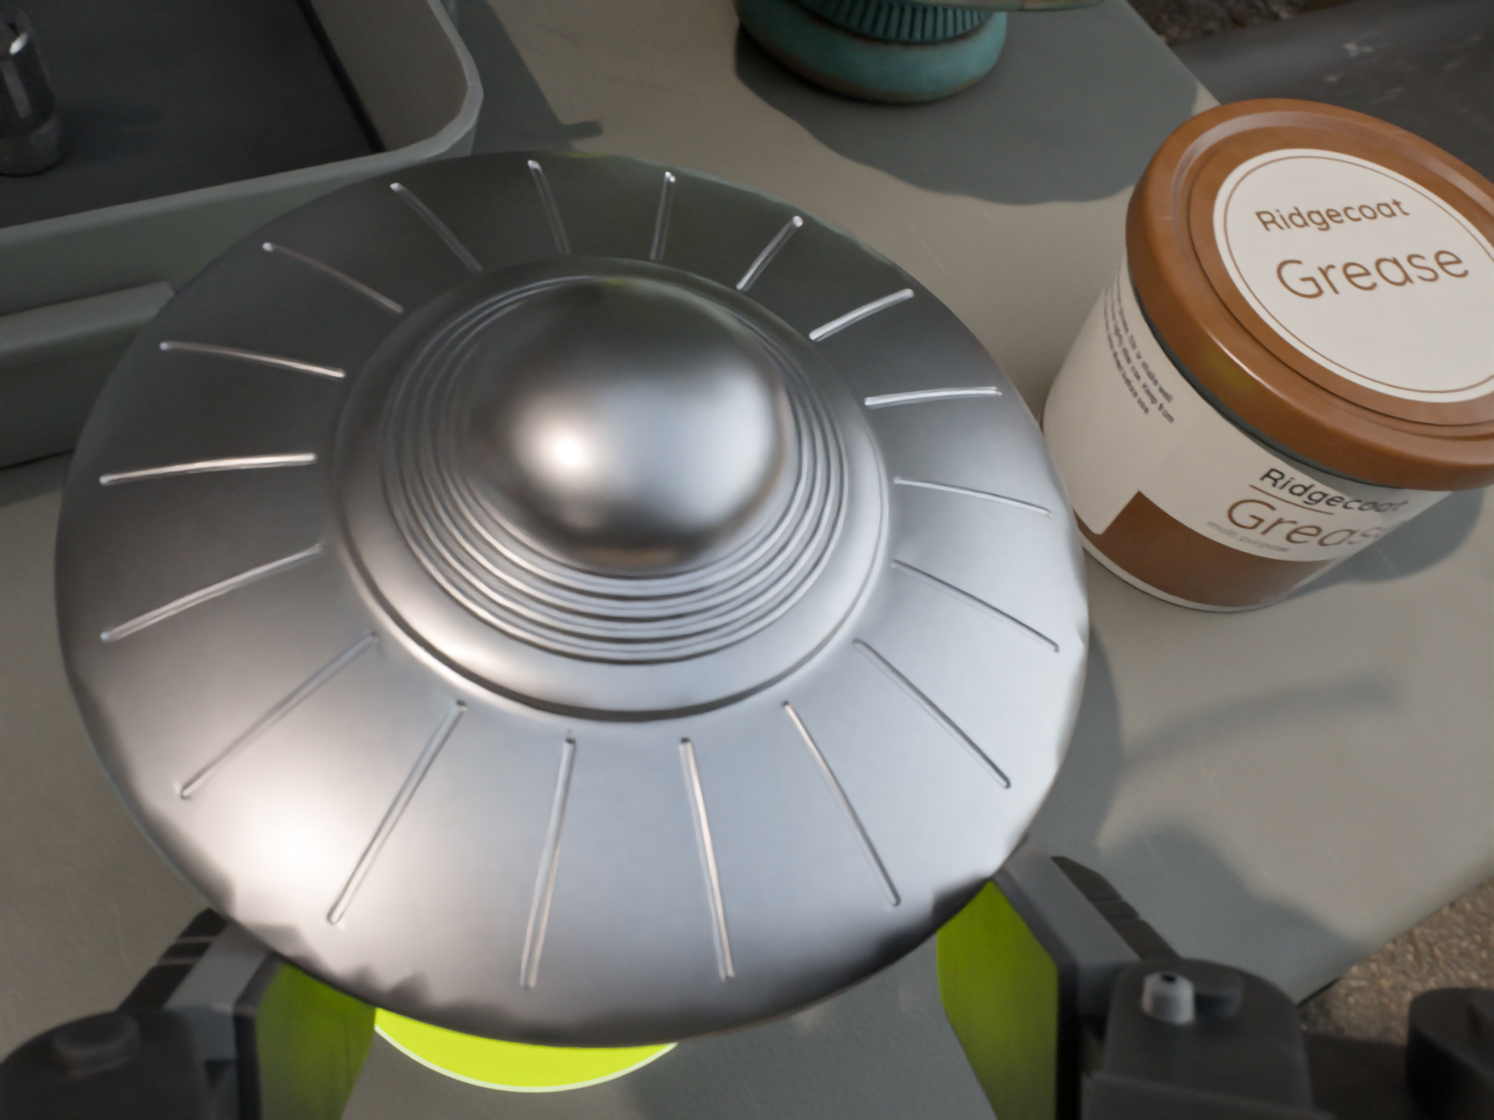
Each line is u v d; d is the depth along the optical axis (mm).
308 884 96
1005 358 303
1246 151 242
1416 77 683
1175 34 1712
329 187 206
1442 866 254
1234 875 243
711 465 100
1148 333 231
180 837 97
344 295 121
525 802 98
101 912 202
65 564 107
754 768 103
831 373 123
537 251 127
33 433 230
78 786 211
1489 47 713
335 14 277
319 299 121
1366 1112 79
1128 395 242
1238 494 233
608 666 102
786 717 106
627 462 98
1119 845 242
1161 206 226
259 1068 88
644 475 98
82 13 263
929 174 333
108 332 200
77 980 196
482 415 101
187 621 103
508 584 101
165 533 106
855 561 112
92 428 114
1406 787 261
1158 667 265
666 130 322
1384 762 263
